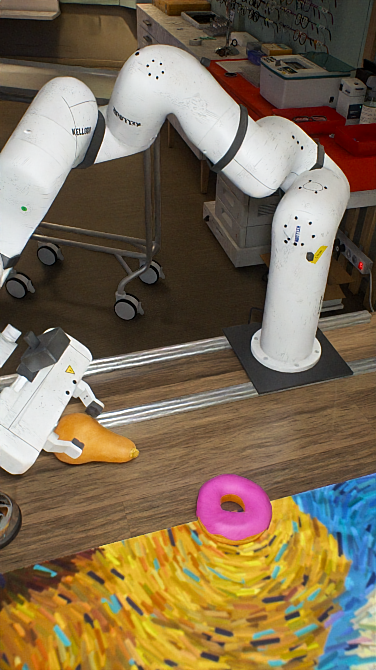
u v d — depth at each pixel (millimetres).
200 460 873
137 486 833
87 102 749
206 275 2800
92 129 774
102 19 5442
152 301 2619
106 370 1015
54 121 723
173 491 828
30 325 2457
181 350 1041
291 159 855
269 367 999
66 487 828
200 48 3199
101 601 700
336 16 2509
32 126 718
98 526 780
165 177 3682
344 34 2472
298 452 890
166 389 990
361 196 2159
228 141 812
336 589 720
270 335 982
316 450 894
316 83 2317
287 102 2337
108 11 5395
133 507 805
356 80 2221
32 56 5696
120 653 654
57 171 730
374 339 1113
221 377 1018
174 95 776
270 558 750
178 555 750
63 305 2576
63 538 765
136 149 881
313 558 752
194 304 2610
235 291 2700
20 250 791
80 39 5565
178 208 3349
